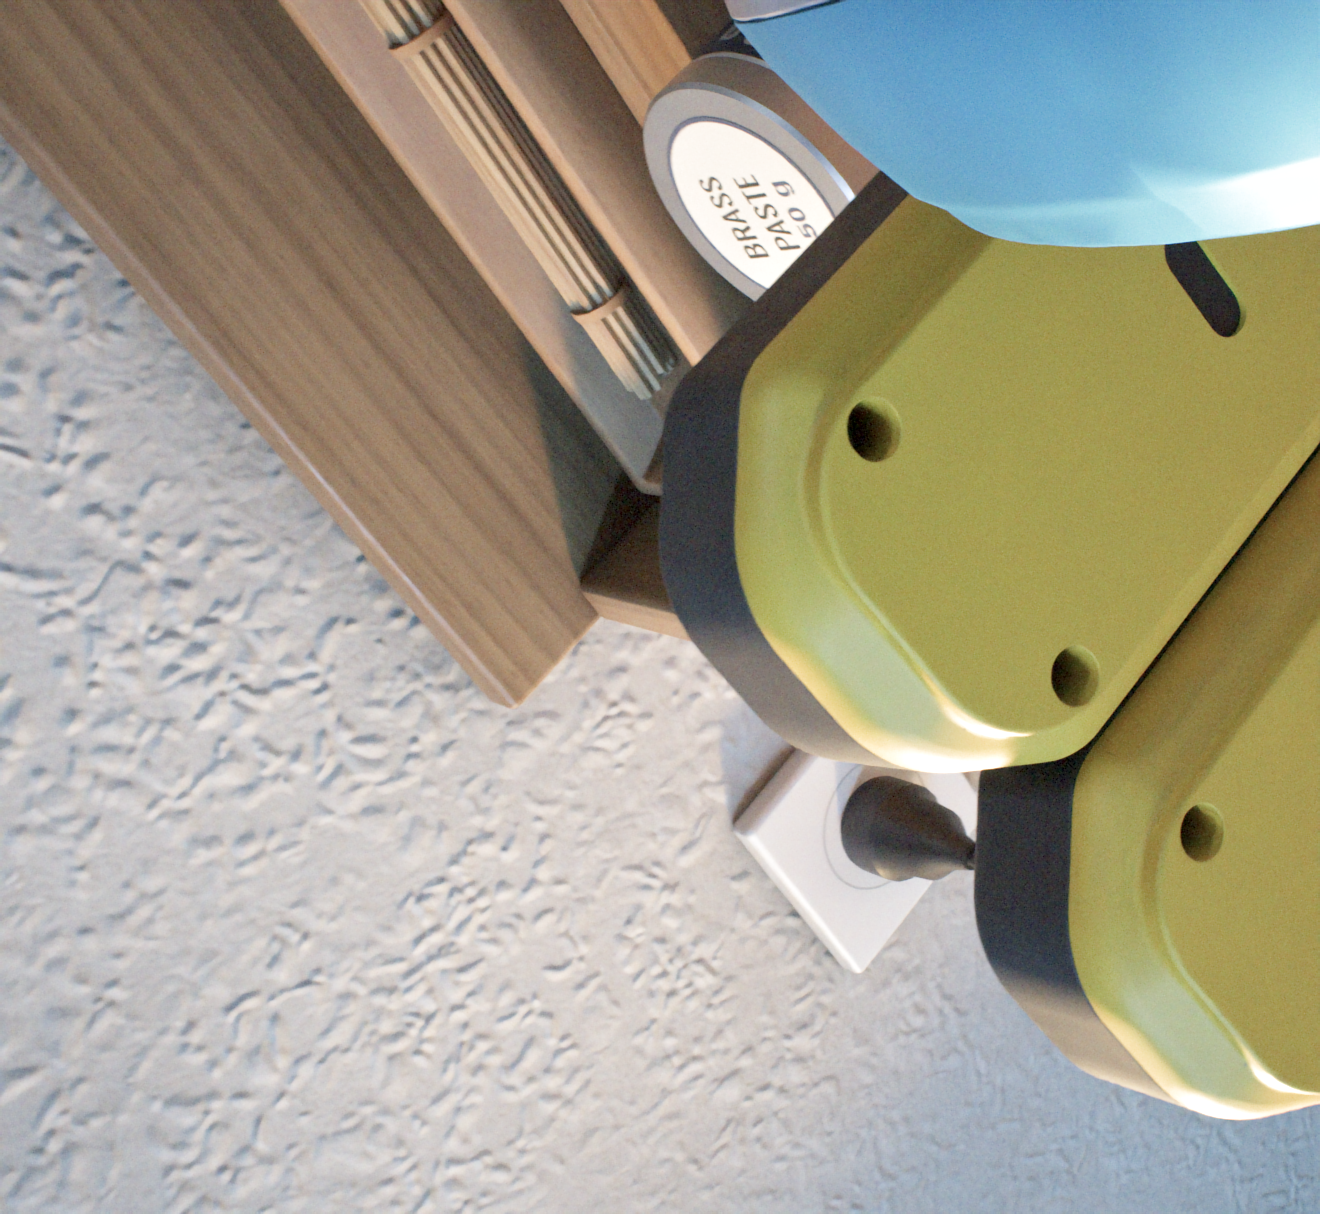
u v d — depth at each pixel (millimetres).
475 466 516
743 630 205
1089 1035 230
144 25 444
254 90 463
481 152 437
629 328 468
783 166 340
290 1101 541
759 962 641
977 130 113
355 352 489
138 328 480
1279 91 95
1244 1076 222
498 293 487
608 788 592
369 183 485
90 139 441
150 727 499
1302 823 223
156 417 487
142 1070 512
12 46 427
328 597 524
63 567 478
